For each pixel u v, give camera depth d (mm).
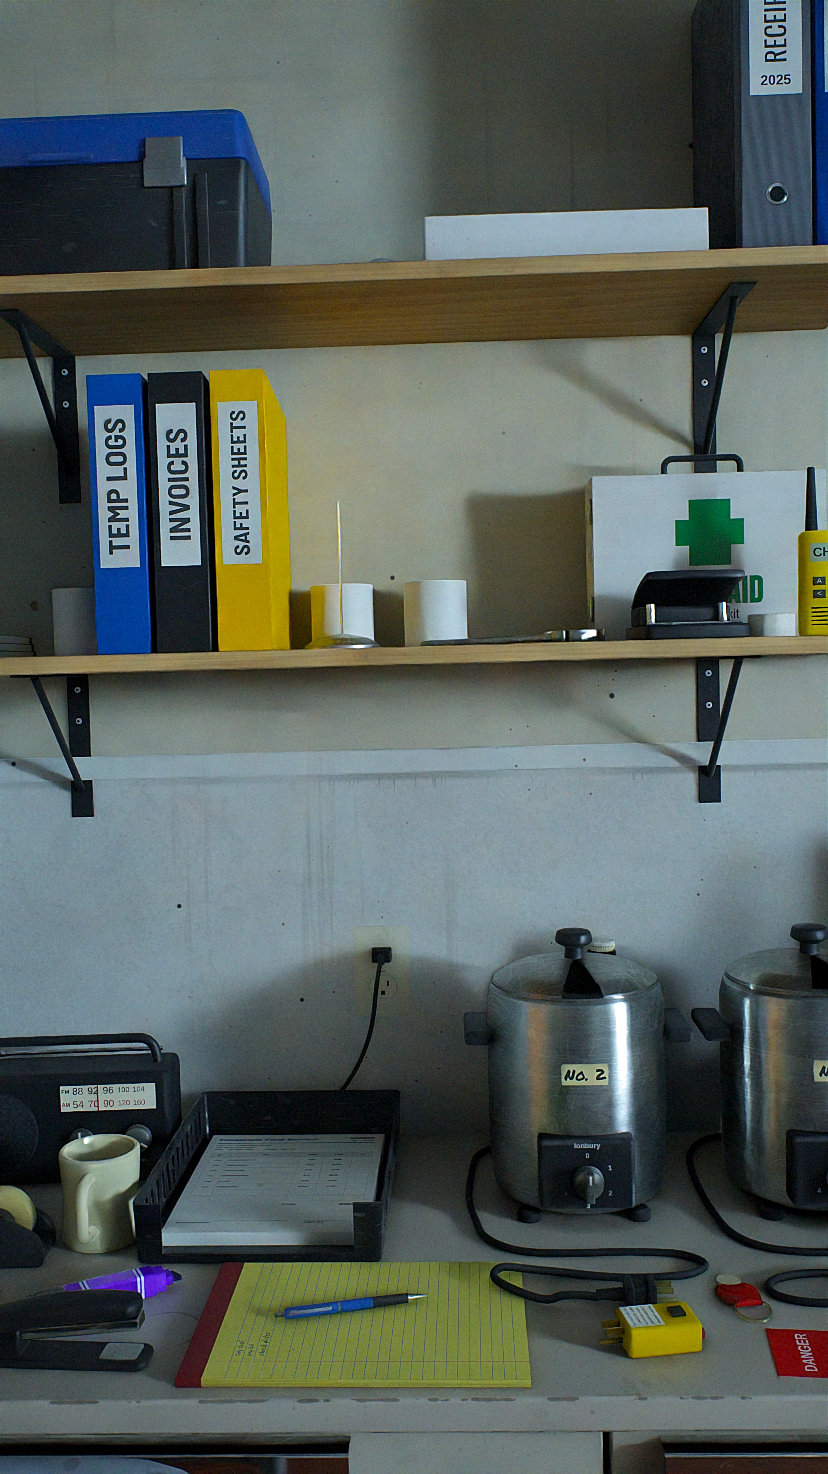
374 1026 1653
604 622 1500
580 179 1585
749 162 1322
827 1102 1329
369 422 1610
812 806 1618
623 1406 1043
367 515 1616
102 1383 1084
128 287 1343
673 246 1347
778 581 1491
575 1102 1338
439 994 1648
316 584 1623
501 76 1581
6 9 1596
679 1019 1420
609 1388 1057
